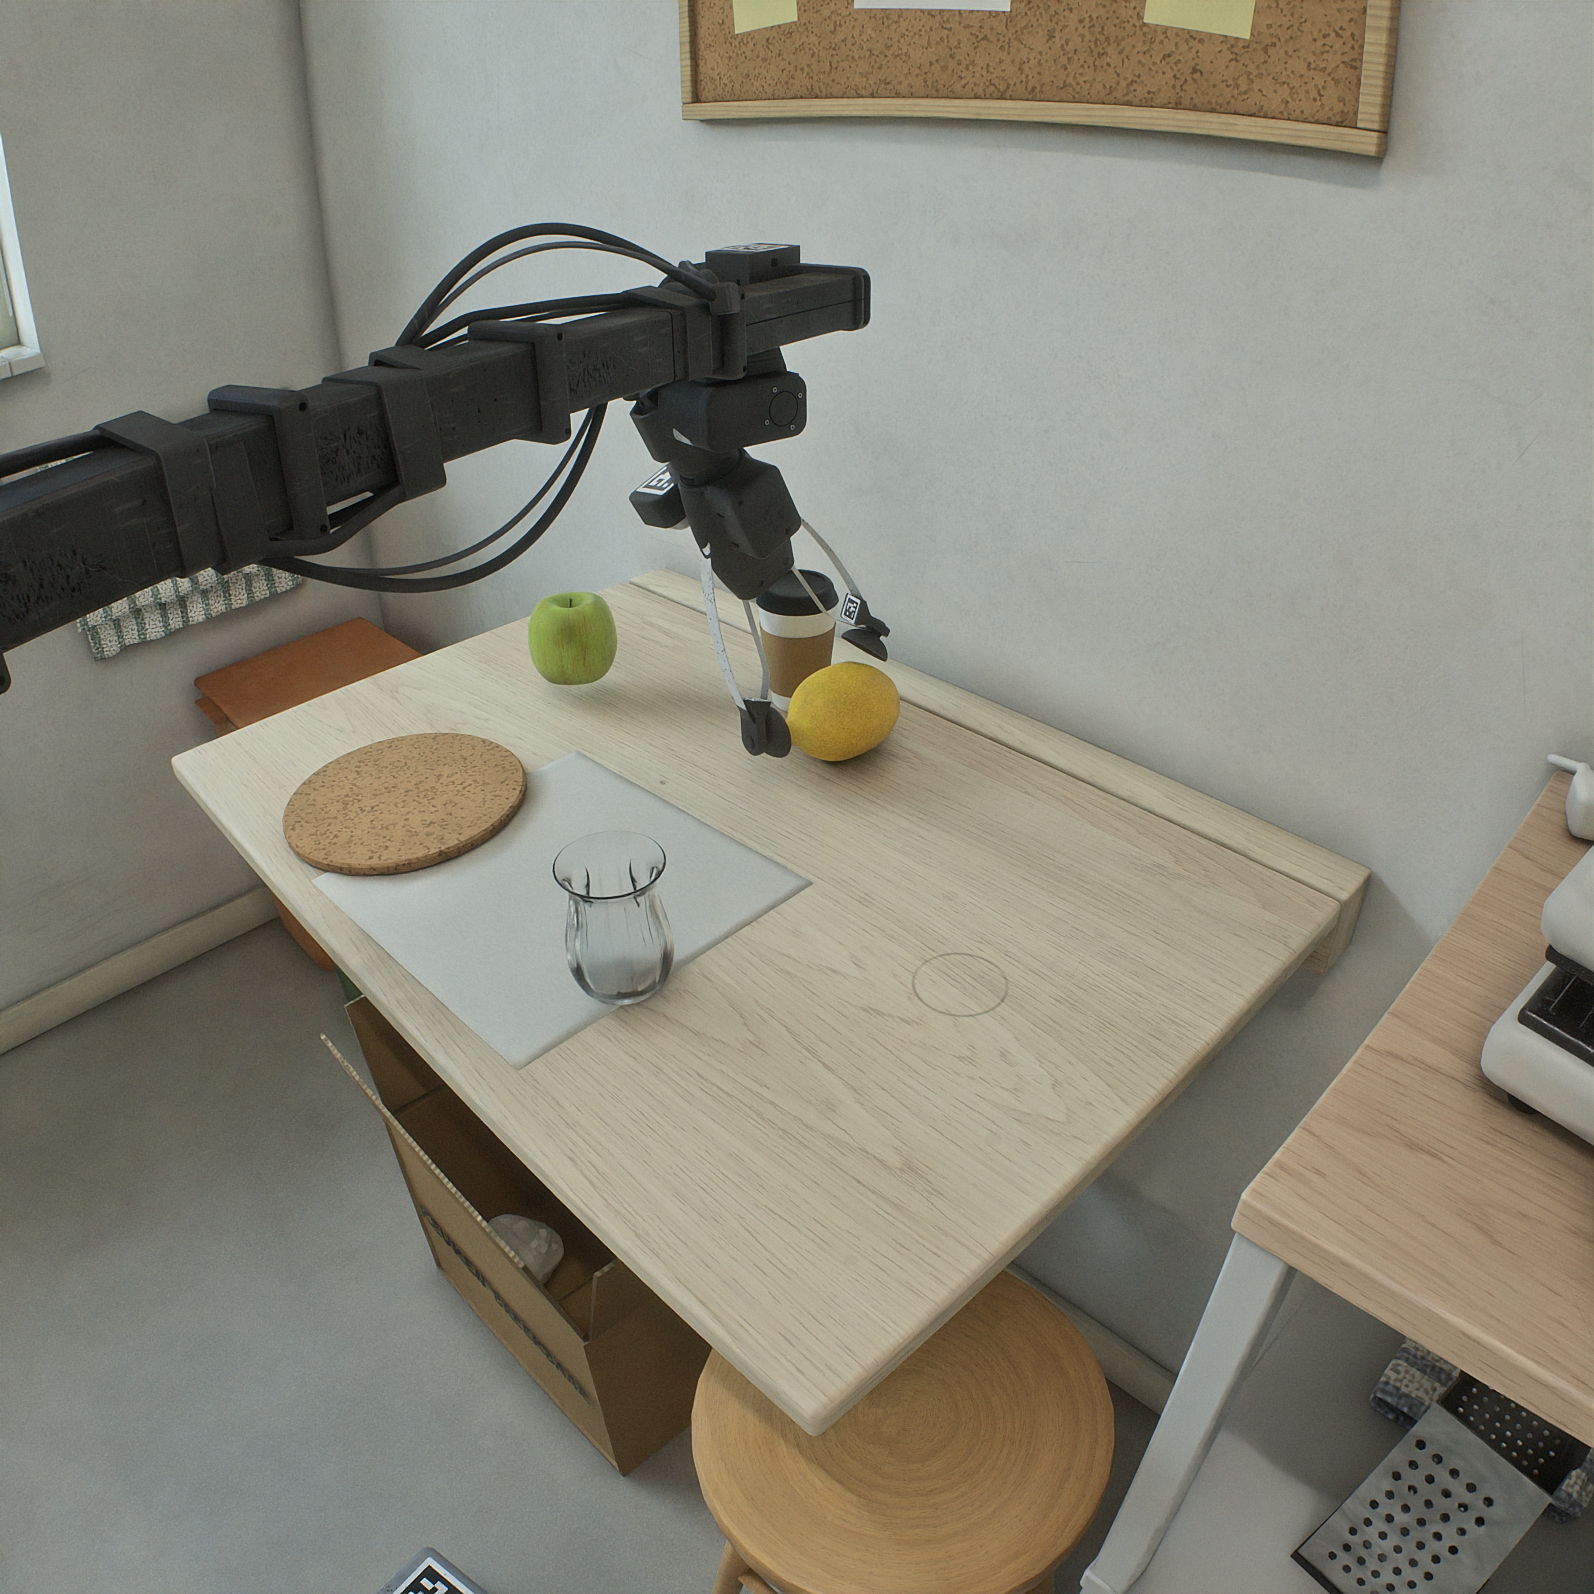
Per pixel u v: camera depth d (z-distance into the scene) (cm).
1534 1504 45.0
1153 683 87.3
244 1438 116.5
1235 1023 67.4
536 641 96.1
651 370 52.4
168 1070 165.4
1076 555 87.7
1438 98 54.5
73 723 158.8
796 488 107.0
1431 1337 36.1
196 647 169.2
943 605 99.8
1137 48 64.8
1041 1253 127.1
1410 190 58.3
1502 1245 37.5
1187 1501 63.9
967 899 77.1
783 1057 65.4
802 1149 59.8
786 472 107.0
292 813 84.8
